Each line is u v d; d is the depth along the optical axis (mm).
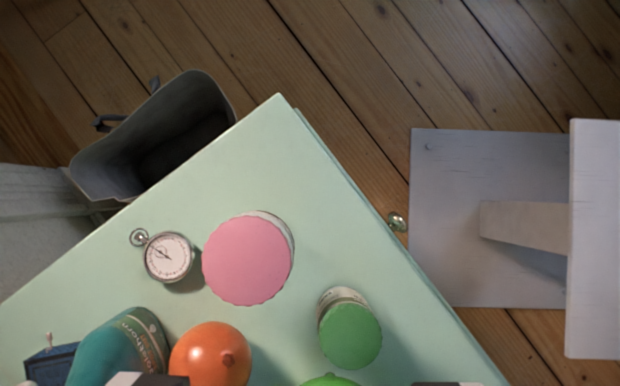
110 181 976
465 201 1161
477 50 1185
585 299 578
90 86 1171
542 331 1167
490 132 1167
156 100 876
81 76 1171
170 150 1166
